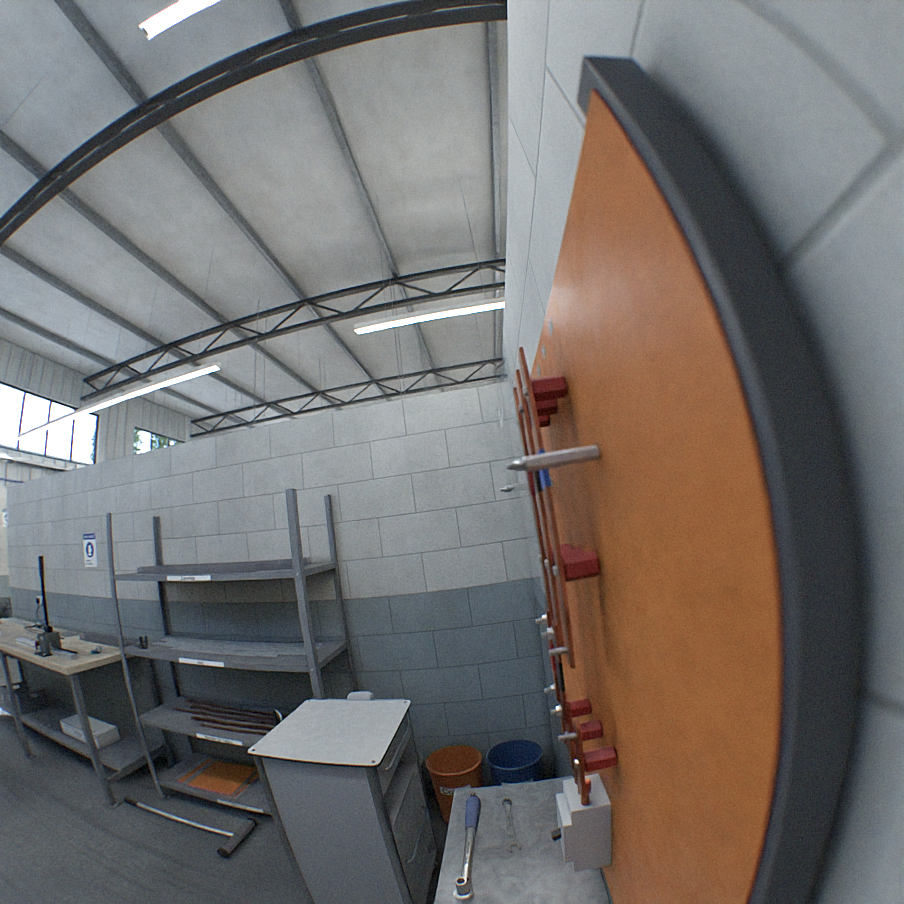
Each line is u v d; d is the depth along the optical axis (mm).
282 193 3403
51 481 2288
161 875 768
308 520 1992
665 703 219
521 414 563
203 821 1234
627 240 199
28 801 821
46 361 4683
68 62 1182
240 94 2177
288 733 1013
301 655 1602
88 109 1660
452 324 6907
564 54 270
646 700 257
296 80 2209
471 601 1832
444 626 1820
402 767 1165
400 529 1935
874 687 86
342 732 1031
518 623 1787
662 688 226
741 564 138
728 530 148
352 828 805
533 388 426
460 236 4612
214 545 2022
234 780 1519
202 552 2021
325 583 1919
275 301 5278
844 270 98
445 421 2017
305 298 5292
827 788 81
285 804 835
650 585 249
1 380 3747
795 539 108
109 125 1839
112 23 1108
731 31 92
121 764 1363
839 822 76
